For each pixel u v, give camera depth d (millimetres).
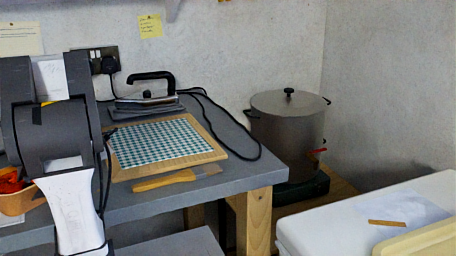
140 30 1348
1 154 1031
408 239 762
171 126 1157
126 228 1611
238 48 1525
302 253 785
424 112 1259
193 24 1419
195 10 1404
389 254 750
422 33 1217
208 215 1757
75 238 522
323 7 1612
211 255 771
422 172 1308
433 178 1013
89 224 516
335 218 868
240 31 1503
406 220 860
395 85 1351
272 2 1513
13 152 394
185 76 1479
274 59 1607
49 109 410
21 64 435
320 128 1410
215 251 781
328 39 1640
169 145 1046
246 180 928
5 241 747
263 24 1531
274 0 1514
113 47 1296
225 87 1563
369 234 820
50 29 1241
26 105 414
